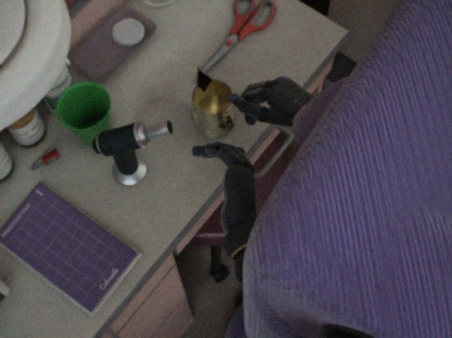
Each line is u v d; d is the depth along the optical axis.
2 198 1.106
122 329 1.197
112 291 1.045
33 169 1.114
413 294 0.477
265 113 0.988
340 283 0.498
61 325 1.030
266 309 0.603
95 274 1.044
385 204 0.509
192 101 1.079
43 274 1.045
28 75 0.591
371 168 0.521
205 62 1.192
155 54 1.200
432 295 0.474
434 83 0.547
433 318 0.469
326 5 2.128
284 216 0.524
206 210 1.127
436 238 0.491
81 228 1.072
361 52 1.985
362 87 0.561
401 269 0.486
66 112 1.077
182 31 1.216
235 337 1.703
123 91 1.174
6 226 1.074
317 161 0.536
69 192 1.109
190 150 1.132
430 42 0.564
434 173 0.517
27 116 1.052
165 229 1.084
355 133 0.537
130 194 1.106
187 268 1.942
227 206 0.894
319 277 0.504
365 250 0.499
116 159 1.045
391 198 0.511
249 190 0.915
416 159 0.522
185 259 1.952
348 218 0.508
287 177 0.549
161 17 1.229
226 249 0.894
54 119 1.157
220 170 1.119
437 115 0.535
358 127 0.539
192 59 1.195
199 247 1.964
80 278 1.042
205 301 1.907
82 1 1.131
